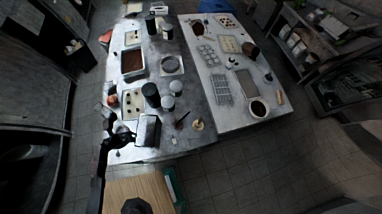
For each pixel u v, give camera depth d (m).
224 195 1.536
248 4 2.965
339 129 2.039
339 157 1.822
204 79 1.081
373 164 1.828
